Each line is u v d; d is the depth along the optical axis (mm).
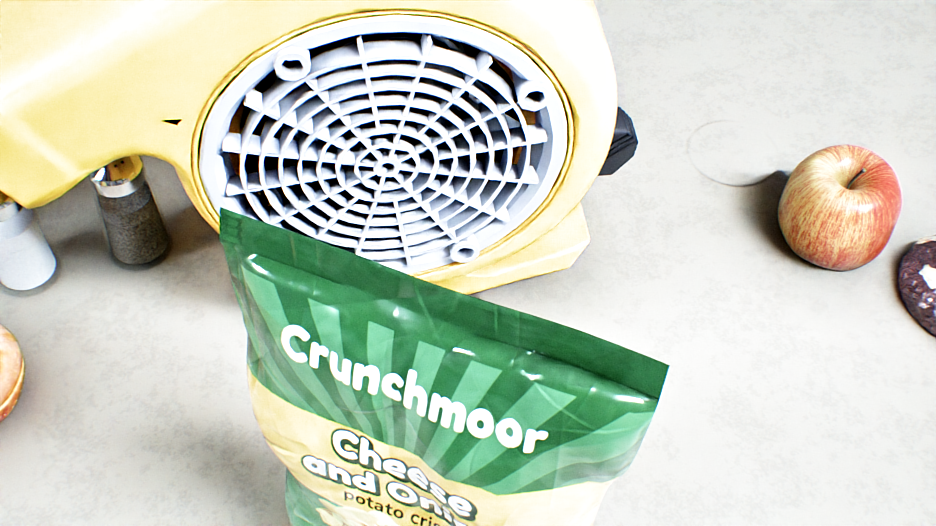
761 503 654
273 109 540
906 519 649
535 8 514
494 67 744
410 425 457
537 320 421
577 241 713
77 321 730
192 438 678
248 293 463
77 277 752
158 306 738
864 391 702
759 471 667
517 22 517
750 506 653
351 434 479
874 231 719
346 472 496
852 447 677
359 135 556
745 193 802
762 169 816
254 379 497
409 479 482
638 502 654
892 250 771
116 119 530
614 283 752
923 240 760
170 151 550
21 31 525
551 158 589
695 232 780
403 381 446
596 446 427
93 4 506
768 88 868
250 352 491
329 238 613
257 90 583
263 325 466
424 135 565
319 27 506
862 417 690
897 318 736
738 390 701
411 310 439
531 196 612
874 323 733
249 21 497
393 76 539
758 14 922
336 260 443
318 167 569
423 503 494
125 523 644
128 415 688
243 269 460
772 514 650
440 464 455
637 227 782
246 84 524
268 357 478
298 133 619
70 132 533
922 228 783
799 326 732
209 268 757
